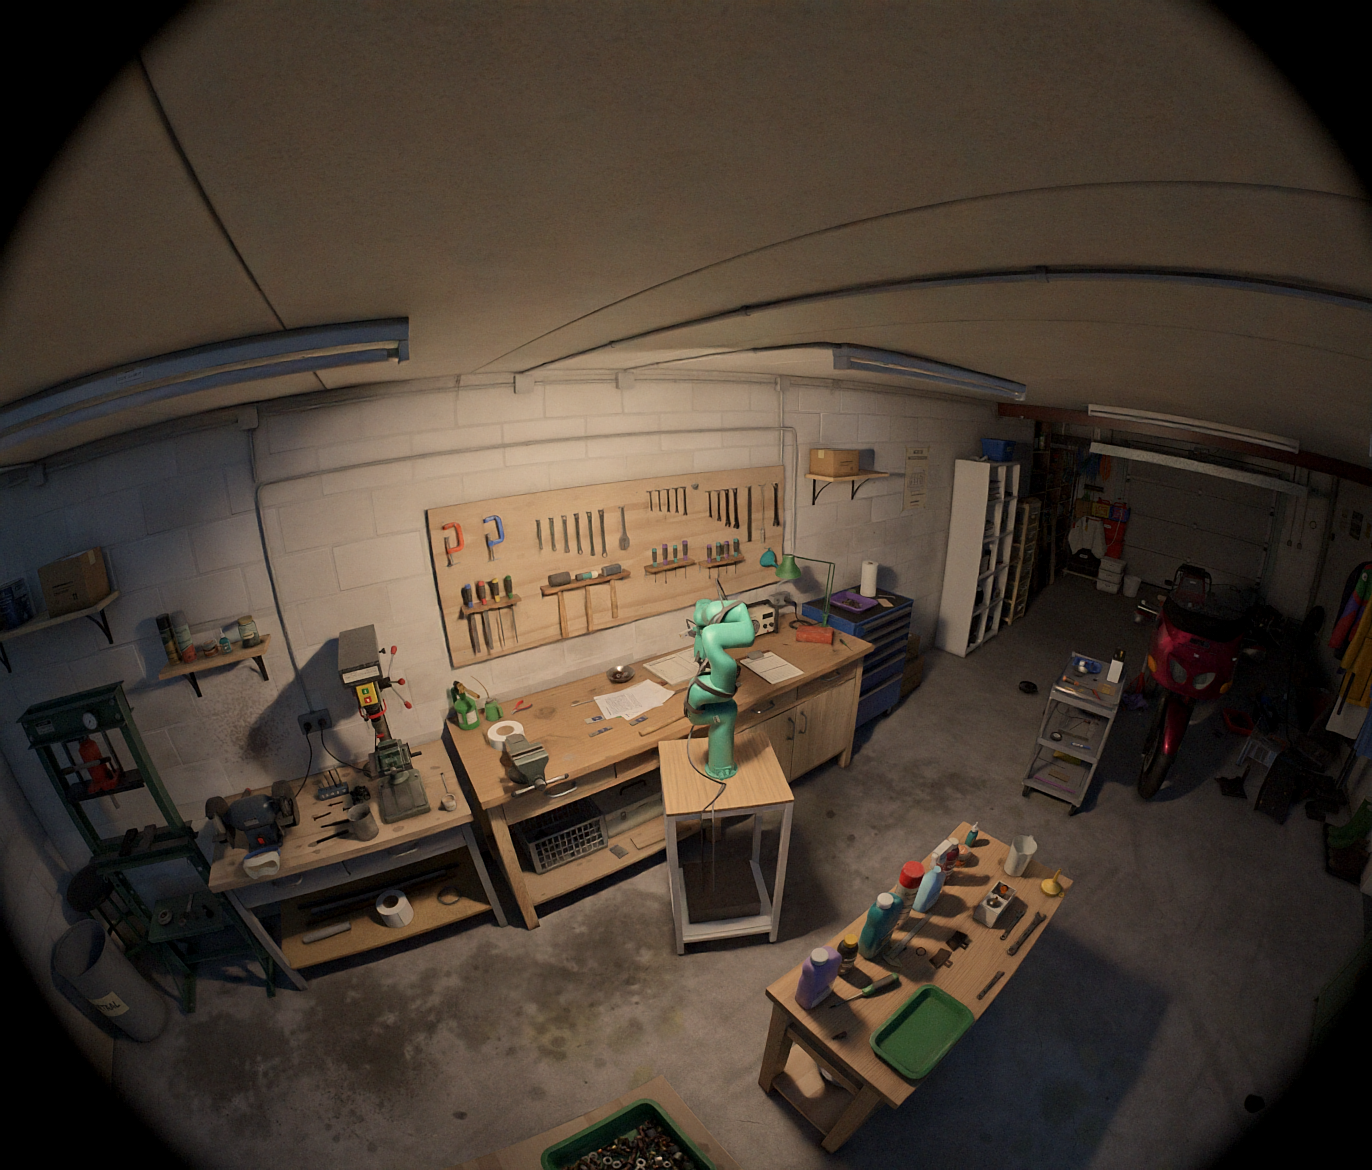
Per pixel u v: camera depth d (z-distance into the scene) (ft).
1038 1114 3.375
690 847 8.754
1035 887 4.322
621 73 0.685
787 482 10.460
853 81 0.691
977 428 14.828
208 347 1.877
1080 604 19.216
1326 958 2.998
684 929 6.558
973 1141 3.318
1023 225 1.271
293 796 5.227
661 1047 5.119
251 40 0.301
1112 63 0.409
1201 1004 3.773
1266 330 1.384
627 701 8.033
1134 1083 3.201
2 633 2.528
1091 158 0.747
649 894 7.713
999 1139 3.235
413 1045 4.630
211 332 1.711
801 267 2.157
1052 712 9.481
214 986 4.316
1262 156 0.411
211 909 4.563
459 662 7.295
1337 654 6.907
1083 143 0.699
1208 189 0.642
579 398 7.509
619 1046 5.106
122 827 4.260
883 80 0.672
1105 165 0.753
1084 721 8.986
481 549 7.107
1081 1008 4.620
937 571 15.170
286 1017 4.381
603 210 1.425
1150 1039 3.693
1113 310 1.991
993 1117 3.547
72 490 3.385
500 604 7.234
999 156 0.877
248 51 0.320
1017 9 0.376
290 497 5.435
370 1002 5.094
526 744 6.262
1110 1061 3.670
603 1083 4.567
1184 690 7.407
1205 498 17.952
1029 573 17.647
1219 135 0.438
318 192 0.885
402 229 1.296
